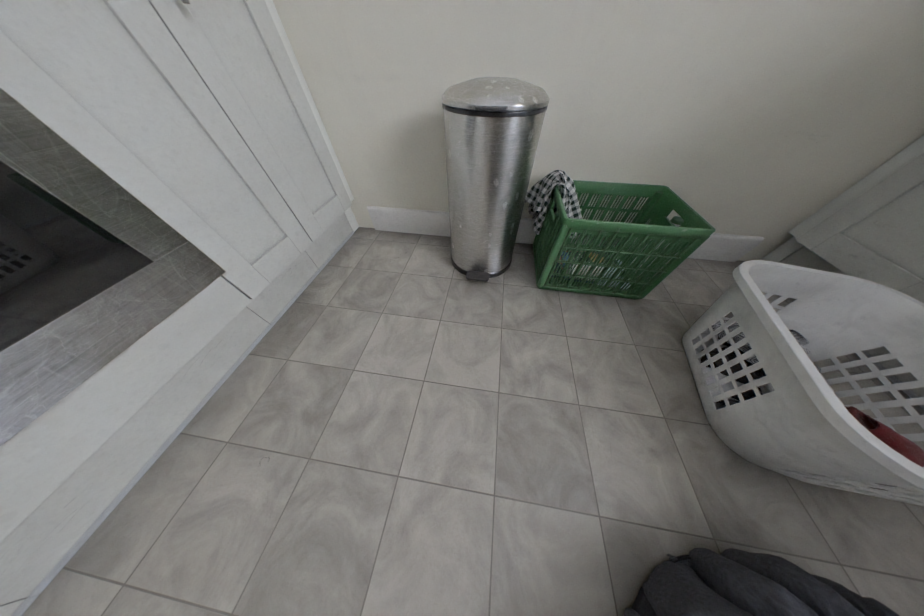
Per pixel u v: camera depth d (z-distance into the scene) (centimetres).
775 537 41.3
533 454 49.6
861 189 67.7
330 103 72.9
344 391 58.5
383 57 62.5
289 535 41.2
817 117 59.2
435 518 42.7
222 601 36.2
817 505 44.2
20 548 34.6
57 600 36.2
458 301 79.5
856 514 43.4
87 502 40.3
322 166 77.8
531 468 47.9
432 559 39.3
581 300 80.1
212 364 56.9
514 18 53.8
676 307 78.1
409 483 46.2
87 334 32.9
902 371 44.4
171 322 44.2
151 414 47.1
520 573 38.3
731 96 58.5
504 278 87.6
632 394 58.3
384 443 50.8
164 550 39.9
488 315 75.4
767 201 76.5
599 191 78.7
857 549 40.3
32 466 31.7
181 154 43.3
